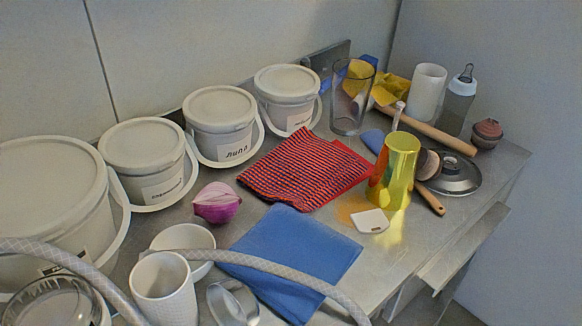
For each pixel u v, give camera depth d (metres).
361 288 0.644
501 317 1.499
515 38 1.059
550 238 1.226
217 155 0.804
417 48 1.276
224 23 0.867
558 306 1.306
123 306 0.484
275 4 0.937
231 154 0.809
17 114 0.675
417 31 1.251
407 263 0.684
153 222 0.717
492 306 1.508
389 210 0.769
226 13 0.857
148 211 0.712
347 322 0.601
